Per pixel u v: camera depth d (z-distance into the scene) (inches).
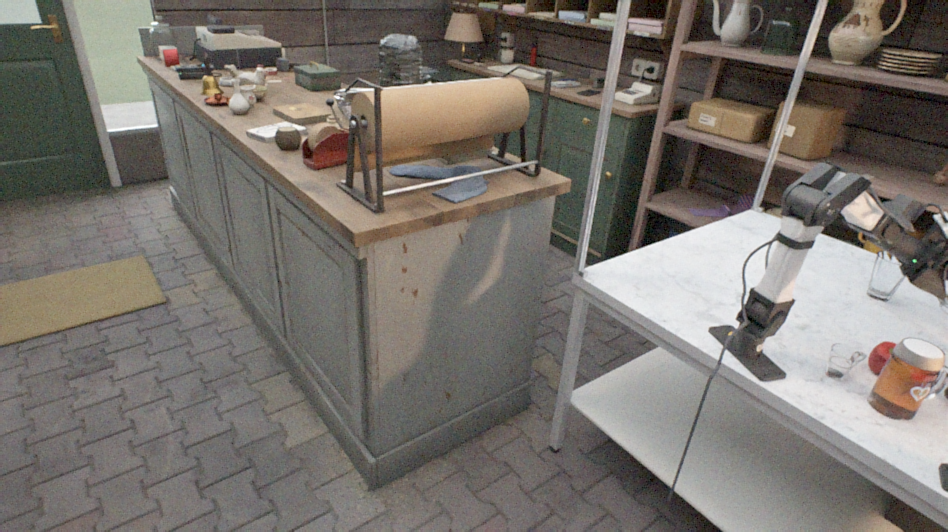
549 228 69.58
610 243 119.18
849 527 57.98
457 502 68.68
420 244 57.72
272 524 64.73
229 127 78.74
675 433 68.48
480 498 69.40
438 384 69.17
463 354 69.69
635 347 98.71
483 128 61.51
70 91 136.07
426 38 168.81
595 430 80.56
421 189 61.66
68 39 131.72
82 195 144.03
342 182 60.56
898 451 41.86
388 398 64.65
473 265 63.96
